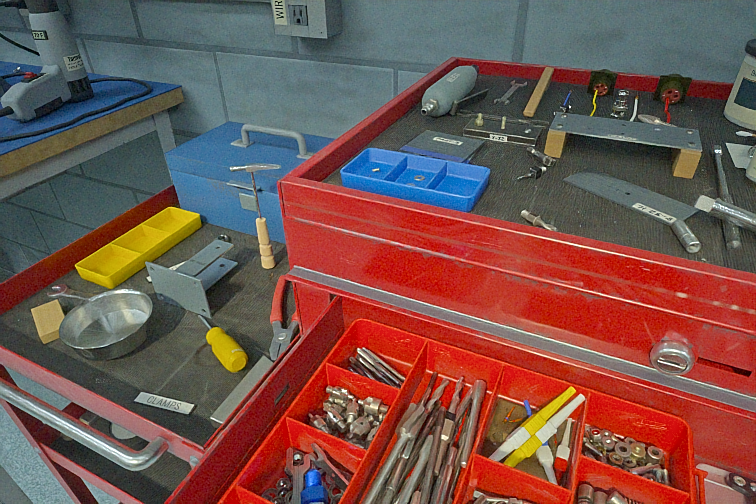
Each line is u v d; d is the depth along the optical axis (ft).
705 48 2.045
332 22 2.597
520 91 2.115
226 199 2.680
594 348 1.148
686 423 1.093
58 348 2.050
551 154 1.542
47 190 5.083
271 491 1.106
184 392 1.848
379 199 1.203
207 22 3.078
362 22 2.638
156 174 4.130
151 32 3.322
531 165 1.498
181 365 1.960
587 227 1.200
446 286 1.245
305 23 2.584
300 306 1.558
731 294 0.938
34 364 1.804
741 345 0.984
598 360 1.134
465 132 1.681
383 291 1.349
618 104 1.793
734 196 1.315
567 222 1.221
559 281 1.092
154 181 4.194
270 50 2.990
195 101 3.488
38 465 4.305
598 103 1.966
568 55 2.287
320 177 1.439
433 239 1.183
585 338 1.144
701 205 1.148
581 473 1.066
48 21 2.849
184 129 3.691
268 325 2.143
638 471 1.091
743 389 1.035
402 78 2.709
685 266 0.955
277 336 2.025
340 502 0.967
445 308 1.285
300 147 2.587
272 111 3.227
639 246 1.128
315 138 2.833
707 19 1.991
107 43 3.561
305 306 1.547
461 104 1.866
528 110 1.833
